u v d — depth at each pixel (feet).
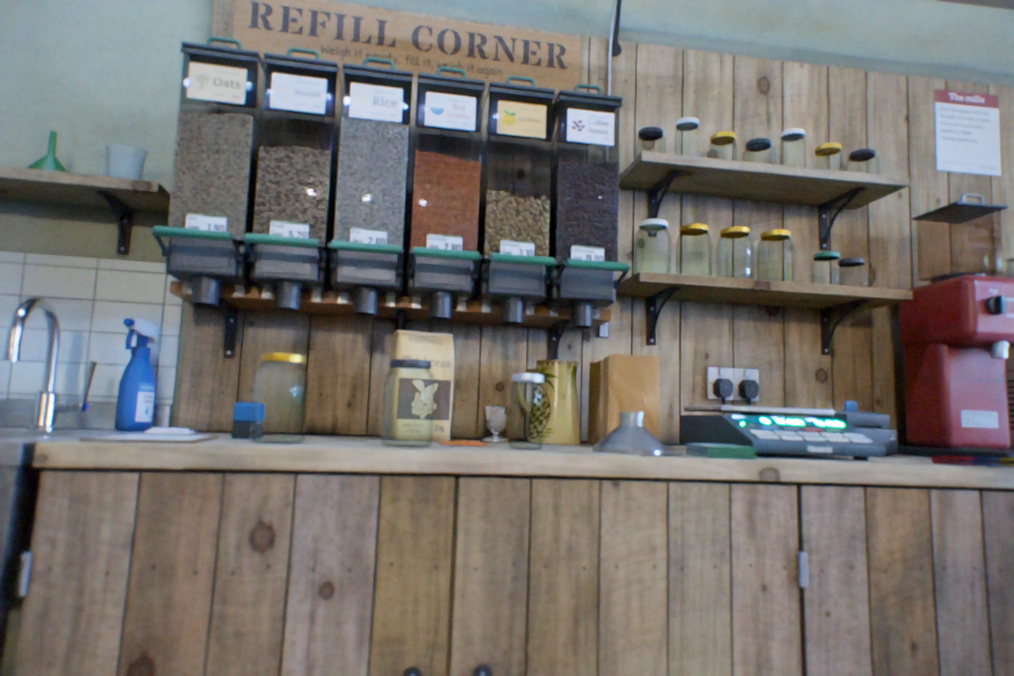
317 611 3.337
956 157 6.646
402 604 3.409
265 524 3.342
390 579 3.412
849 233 6.364
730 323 6.057
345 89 4.968
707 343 5.997
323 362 5.410
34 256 5.191
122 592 3.203
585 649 3.541
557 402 5.151
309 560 3.356
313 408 5.358
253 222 4.781
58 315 5.173
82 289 5.221
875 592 3.856
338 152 4.812
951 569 3.953
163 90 5.506
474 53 5.913
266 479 3.365
